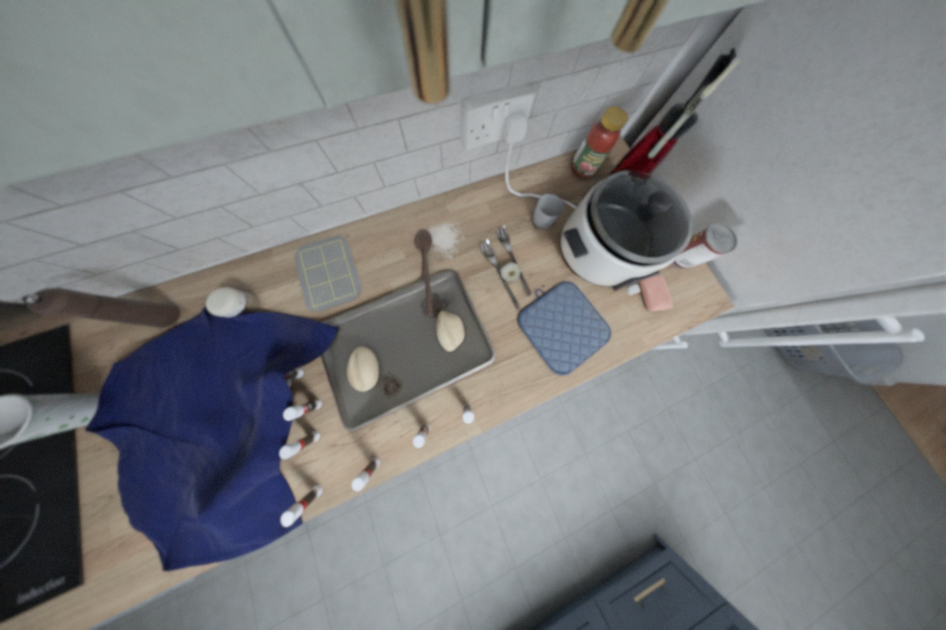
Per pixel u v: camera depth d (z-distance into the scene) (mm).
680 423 1420
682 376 1490
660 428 1406
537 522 1253
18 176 80
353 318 556
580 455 1344
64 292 384
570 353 559
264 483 451
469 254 616
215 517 390
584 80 512
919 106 343
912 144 357
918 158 357
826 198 447
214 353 519
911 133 355
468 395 533
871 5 348
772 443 1427
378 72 93
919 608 1270
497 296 593
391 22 82
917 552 1334
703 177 612
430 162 549
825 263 478
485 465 1302
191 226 459
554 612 1167
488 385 541
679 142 632
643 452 1369
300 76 85
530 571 1201
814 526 1333
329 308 560
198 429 466
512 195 667
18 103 67
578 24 106
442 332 519
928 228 369
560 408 1398
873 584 1283
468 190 662
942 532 1368
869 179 400
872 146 387
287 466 479
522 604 1167
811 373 1548
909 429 1496
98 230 400
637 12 72
